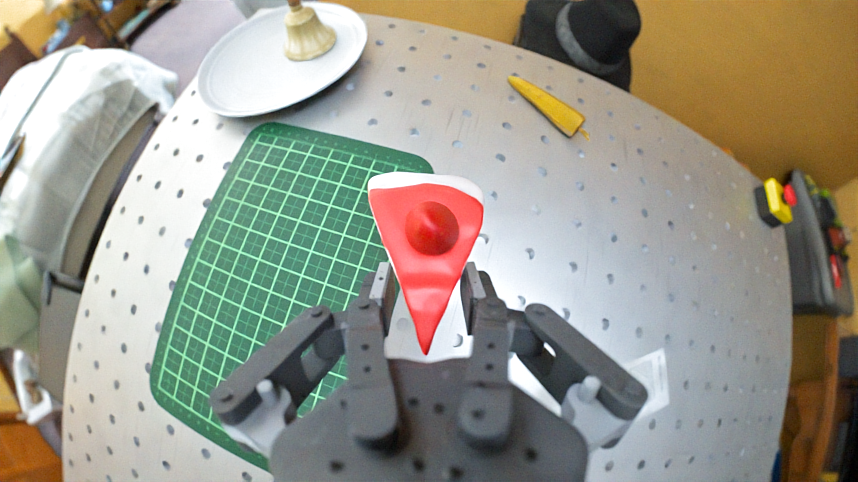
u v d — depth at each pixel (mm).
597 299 277
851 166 375
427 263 135
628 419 64
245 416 67
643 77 719
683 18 478
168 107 1112
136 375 211
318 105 327
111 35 1349
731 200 346
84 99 596
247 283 255
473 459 56
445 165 311
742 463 208
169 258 256
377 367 77
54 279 484
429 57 366
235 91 318
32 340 444
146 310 235
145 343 224
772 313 288
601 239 299
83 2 867
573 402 75
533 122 342
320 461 54
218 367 227
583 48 458
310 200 286
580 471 50
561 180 318
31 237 467
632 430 234
